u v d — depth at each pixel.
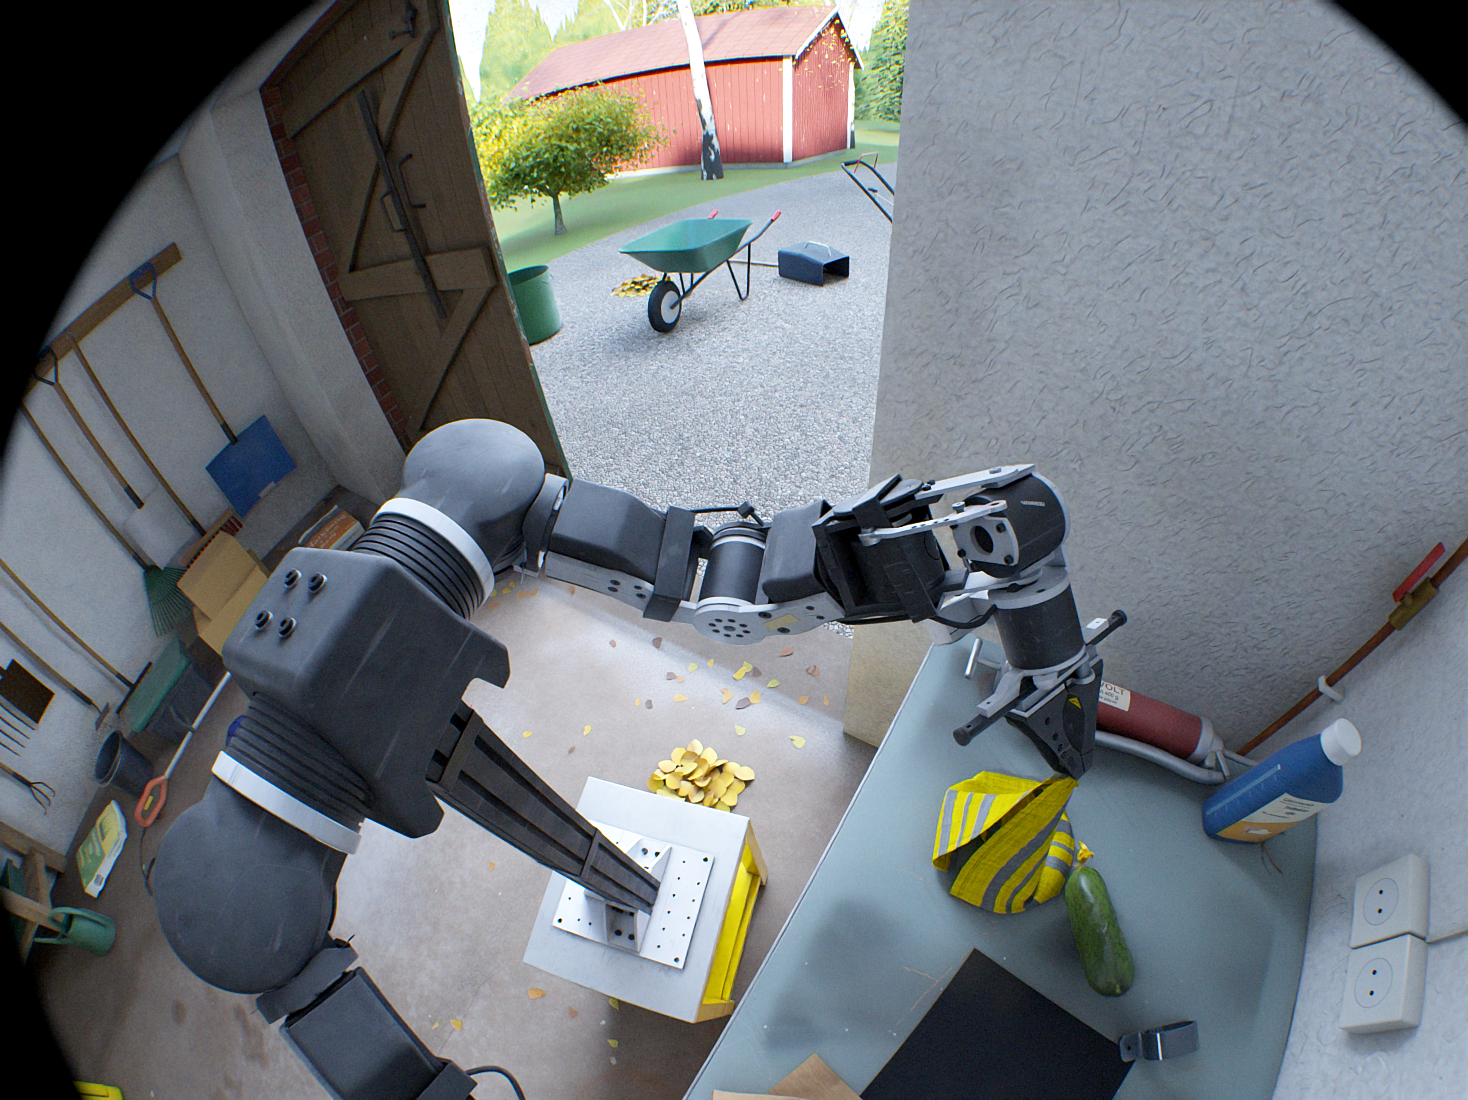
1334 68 0.137
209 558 1.403
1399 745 0.435
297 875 0.191
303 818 0.200
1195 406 0.495
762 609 0.395
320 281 1.220
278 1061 0.892
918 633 1.071
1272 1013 0.427
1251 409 0.456
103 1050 0.615
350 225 1.020
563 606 1.793
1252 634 0.671
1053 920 0.505
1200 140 0.274
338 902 1.198
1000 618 0.350
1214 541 0.607
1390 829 0.405
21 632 0.693
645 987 0.783
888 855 0.544
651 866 0.818
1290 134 0.218
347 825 0.231
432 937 1.188
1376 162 0.182
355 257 1.167
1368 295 0.284
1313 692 0.618
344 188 0.913
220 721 1.483
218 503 1.630
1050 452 0.646
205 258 0.960
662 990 0.782
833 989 0.472
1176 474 0.572
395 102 0.624
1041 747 0.399
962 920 0.508
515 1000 1.129
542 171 4.002
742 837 0.926
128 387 0.916
